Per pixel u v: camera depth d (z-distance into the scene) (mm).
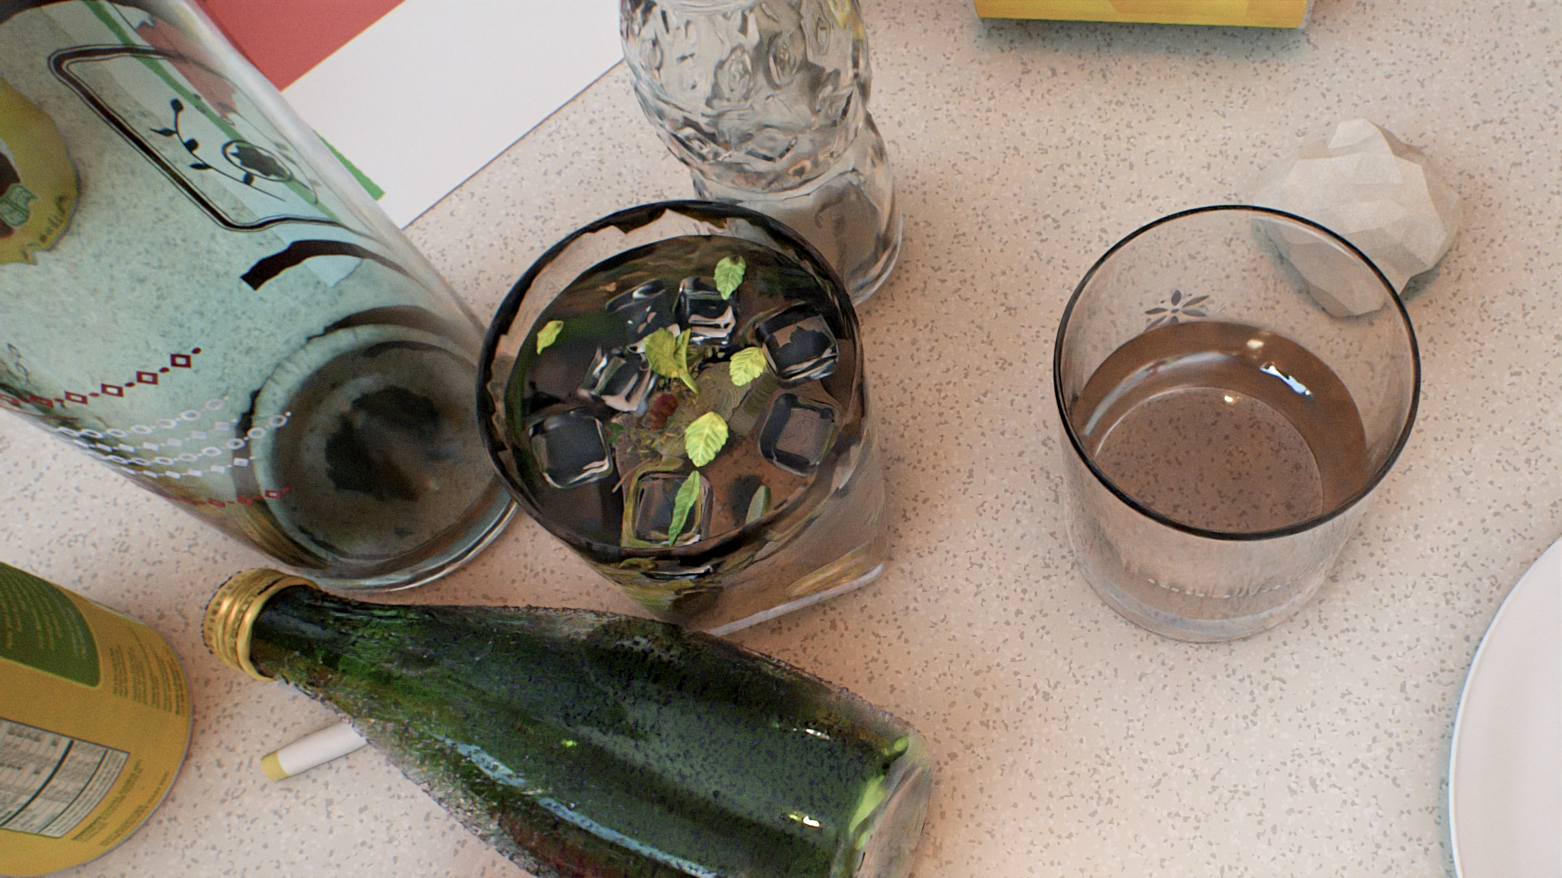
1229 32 433
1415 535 381
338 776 373
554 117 434
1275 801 361
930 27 438
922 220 417
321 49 444
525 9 446
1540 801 348
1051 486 390
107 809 356
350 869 366
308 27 447
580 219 422
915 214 418
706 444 310
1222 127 422
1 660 313
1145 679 372
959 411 398
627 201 423
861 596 382
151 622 389
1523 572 376
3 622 316
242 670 351
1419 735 364
